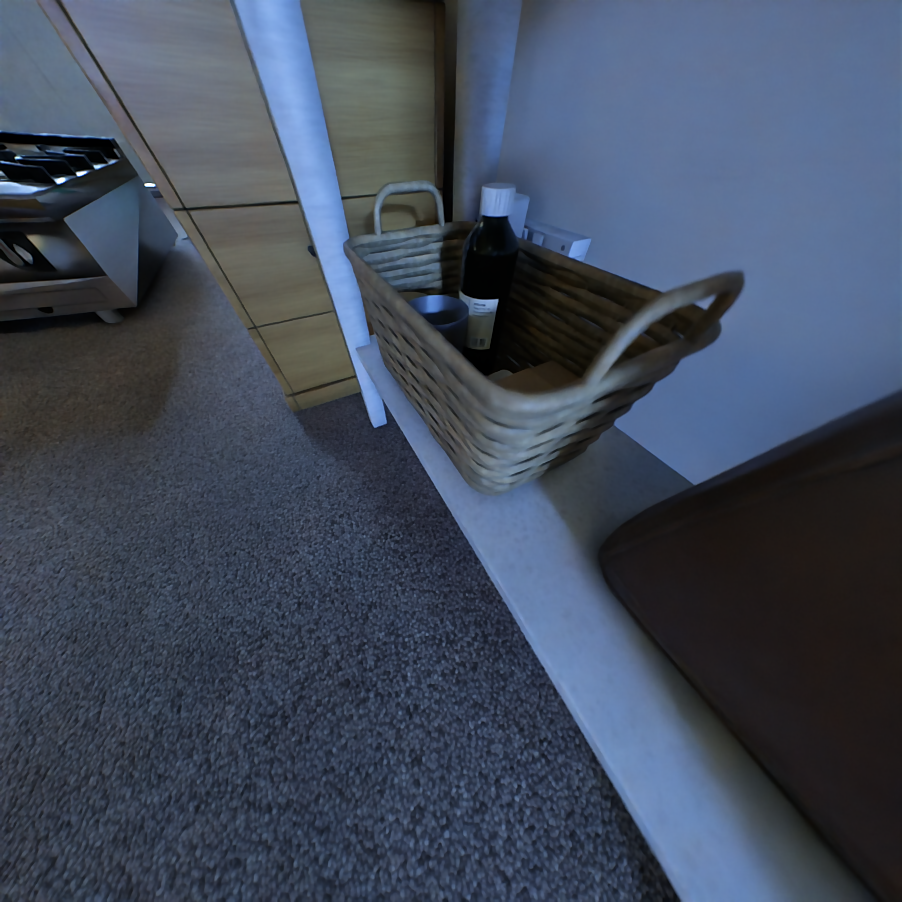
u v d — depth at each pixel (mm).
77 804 279
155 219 1199
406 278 360
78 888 253
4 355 765
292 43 225
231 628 363
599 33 261
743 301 237
